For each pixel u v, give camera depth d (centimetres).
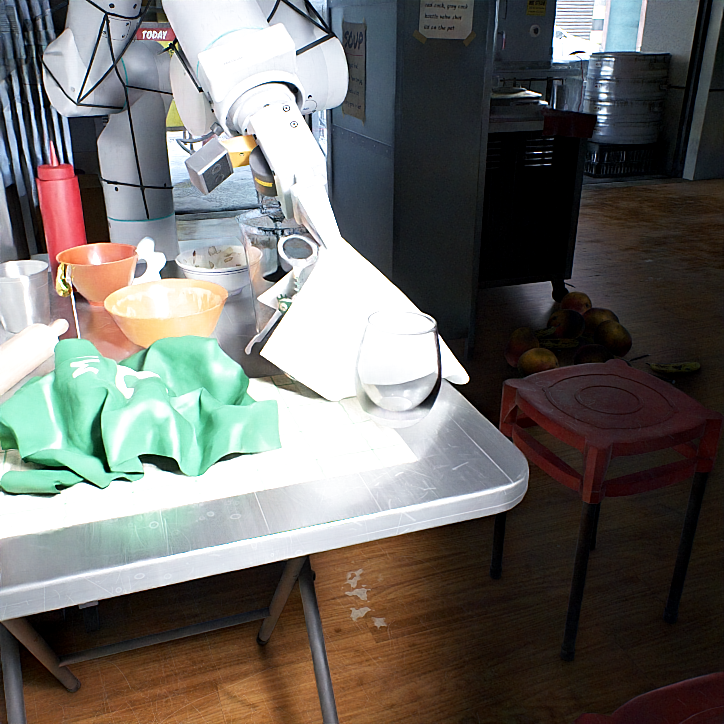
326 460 66.6
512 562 168.2
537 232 305.4
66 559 54.4
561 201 303.4
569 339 278.4
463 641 146.6
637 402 137.4
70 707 132.5
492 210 294.8
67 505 60.4
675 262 381.4
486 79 230.8
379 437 70.3
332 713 105.3
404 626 150.3
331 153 291.7
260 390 79.5
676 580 146.5
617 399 138.5
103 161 135.3
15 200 312.6
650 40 605.0
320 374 75.4
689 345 282.3
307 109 96.3
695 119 570.8
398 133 228.4
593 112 589.1
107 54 121.0
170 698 134.3
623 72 564.4
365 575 164.3
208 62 75.2
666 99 597.0
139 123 132.7
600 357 248.2
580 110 810.3
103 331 95.2
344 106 269.9
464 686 136.6
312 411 75.1
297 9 93.2
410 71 222.6
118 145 132.4
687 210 489.0
